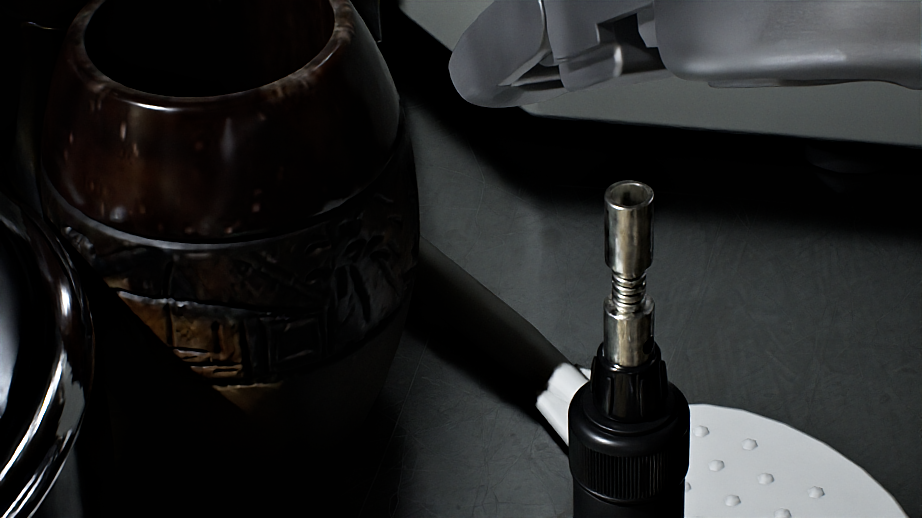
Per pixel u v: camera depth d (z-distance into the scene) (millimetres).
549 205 659
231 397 545
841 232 644
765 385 596
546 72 445
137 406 560
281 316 531
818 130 648
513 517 563
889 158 663
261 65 572
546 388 589
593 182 667
